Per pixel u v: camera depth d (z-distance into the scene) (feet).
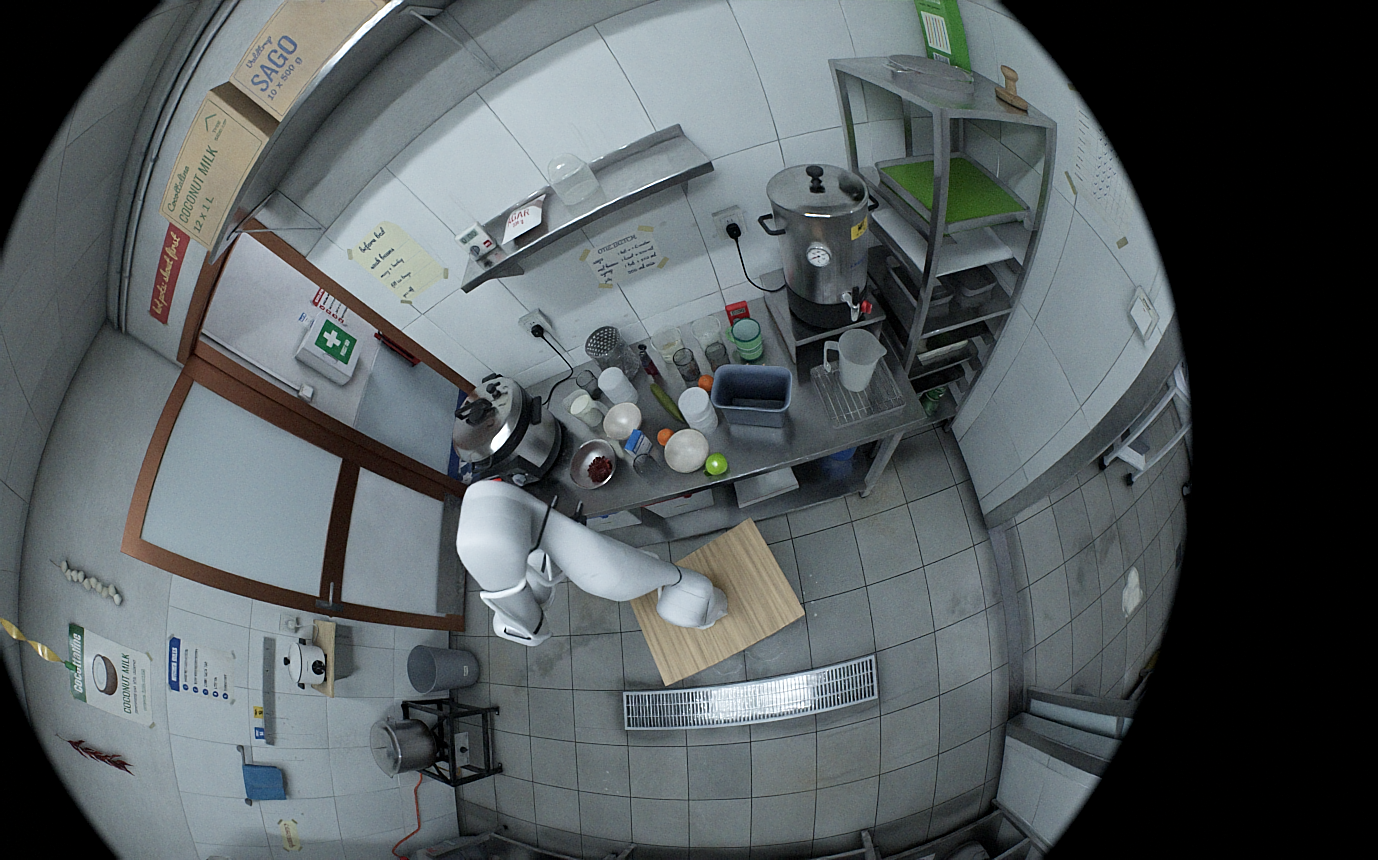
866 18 0.790
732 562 2.993
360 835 3.523
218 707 2.802
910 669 3.222
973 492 3.503
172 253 2.058
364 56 1.103
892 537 4.112
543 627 2.134
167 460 3.020
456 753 4.915
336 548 5.362
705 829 3.576
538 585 2.319
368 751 4.701
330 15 0.639
